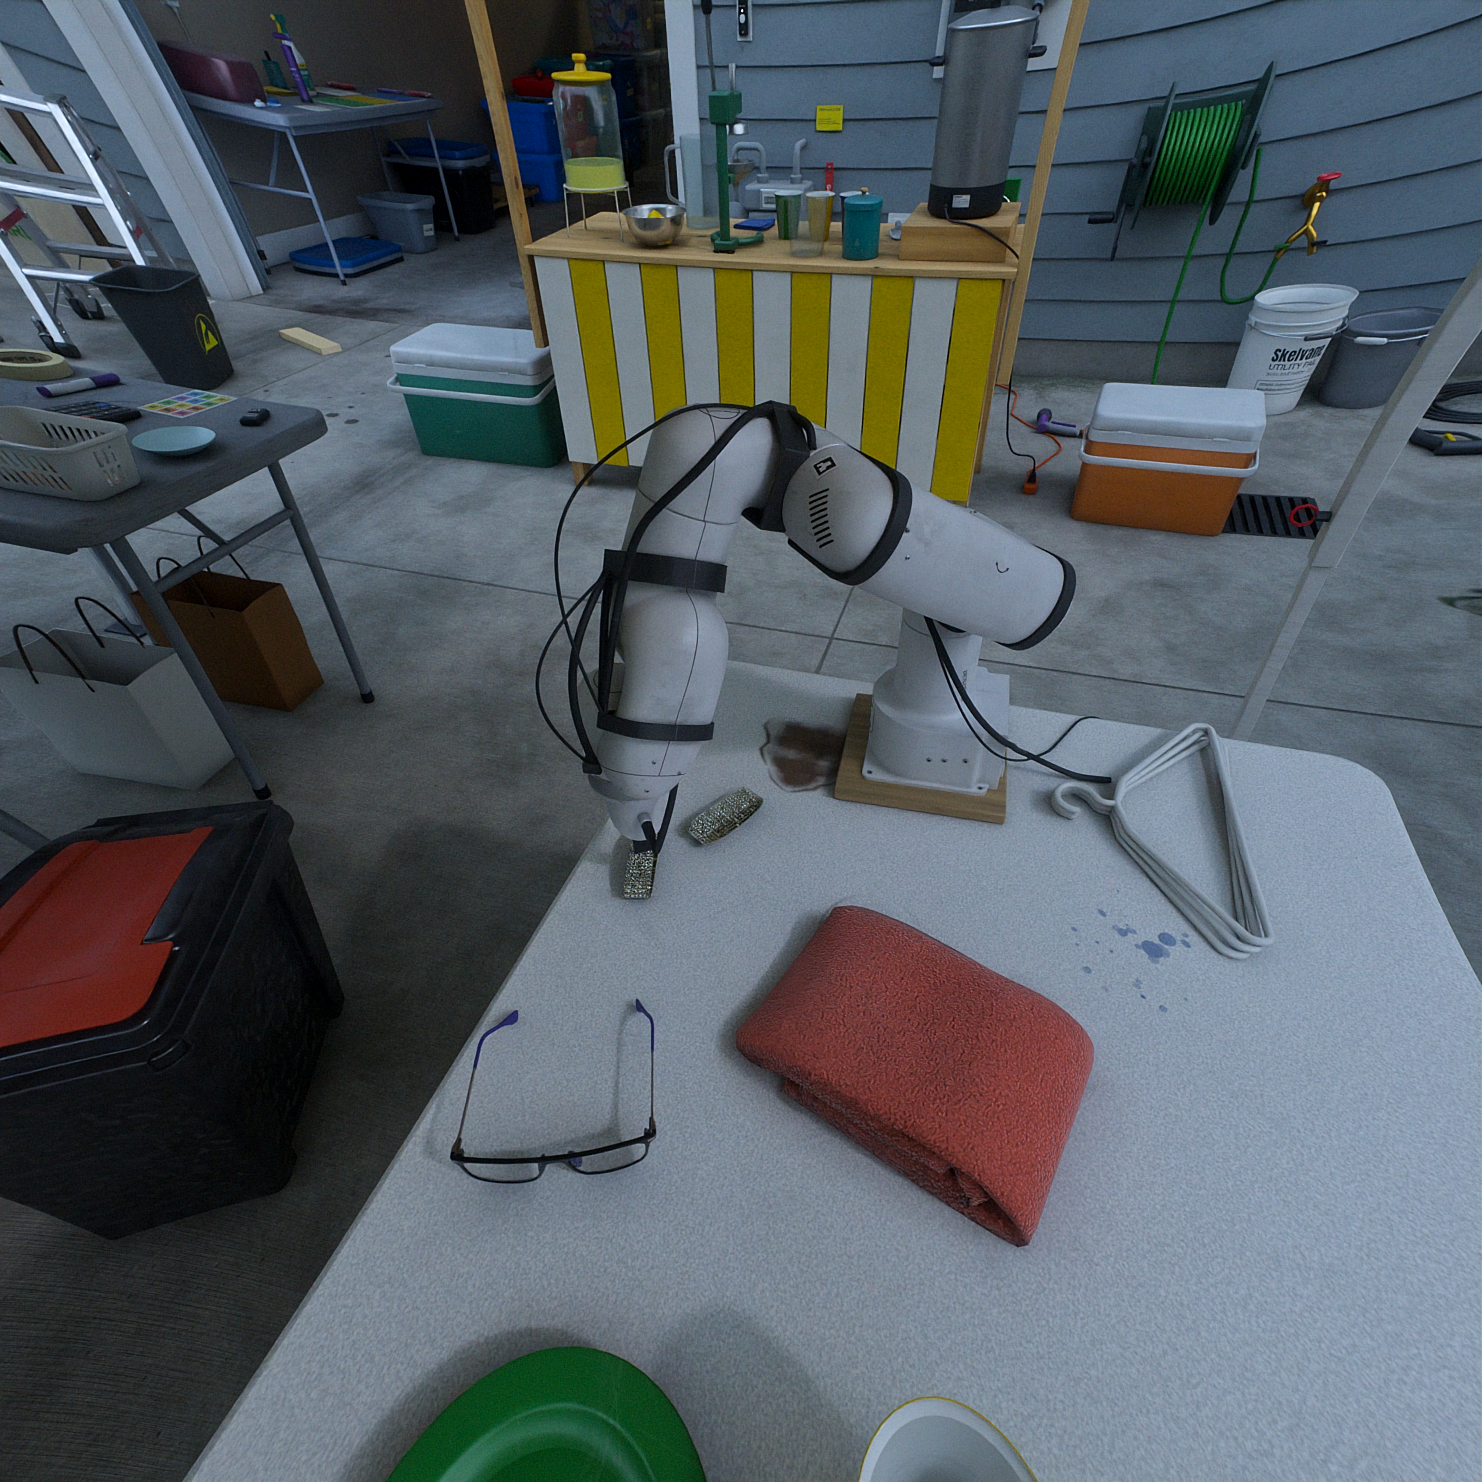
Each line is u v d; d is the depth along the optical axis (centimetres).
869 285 258.6
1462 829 188.3
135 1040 105.7
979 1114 60.4
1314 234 349.0
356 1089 147.7
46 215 503.7
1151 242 371.3
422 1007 158.9
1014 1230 59.5
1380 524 288.7
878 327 264.6
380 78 656.0
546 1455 51.5
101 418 178.3
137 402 190.3
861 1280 58.3
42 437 161.5
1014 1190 58.5
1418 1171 64.6
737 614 259.7
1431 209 351.0
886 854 86.2
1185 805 90.8
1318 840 86.9
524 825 193.3
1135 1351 56.1
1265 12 334.2
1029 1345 56.0
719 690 66.3
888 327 263.8
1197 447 273.2
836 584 271.9
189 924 113.0
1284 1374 56.2
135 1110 113.7
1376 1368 57.0
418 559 288.9
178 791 204.8
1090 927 79.1
